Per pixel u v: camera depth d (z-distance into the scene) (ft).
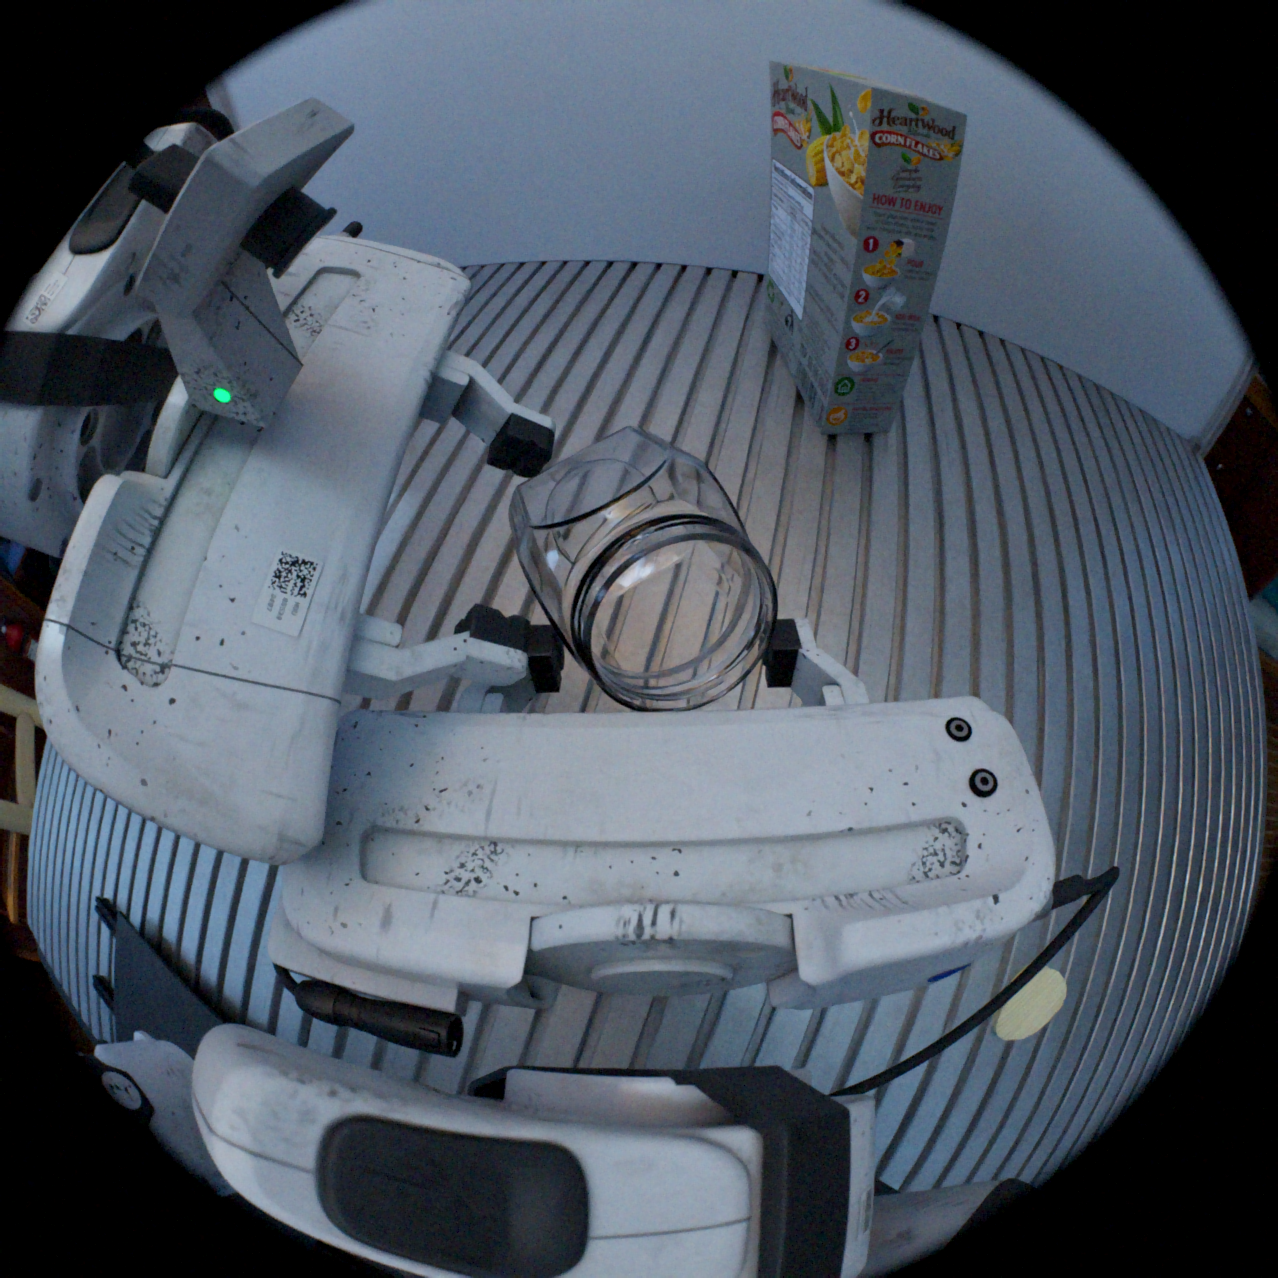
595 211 1.743
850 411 1.337
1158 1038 0.508
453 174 1.621
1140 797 0.890
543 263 3.250
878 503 1.311
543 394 1.603
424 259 0.499
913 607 1.181
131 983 0.818
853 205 0.791
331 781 0.417
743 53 0.906
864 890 0.329
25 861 2.066
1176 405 1.256
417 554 1.392
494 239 1.959
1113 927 0.756
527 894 0.351
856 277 0.937
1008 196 1.019
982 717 0.412
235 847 0.253
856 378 1.224
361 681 0.387
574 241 1.911
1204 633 1.003
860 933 0.269
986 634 1.130
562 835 0.378
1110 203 0.723
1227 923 0.570
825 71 0.598
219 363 0.249
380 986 0.322
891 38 0.619
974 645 1.163
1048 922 0.830
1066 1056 0.629
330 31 0.702
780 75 0.739
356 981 0.323
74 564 0.205
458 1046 0.310
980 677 1.092
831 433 1.418
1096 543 1.192
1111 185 0.644
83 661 0.210
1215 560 1.102
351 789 0.412
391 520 1.456
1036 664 1.079
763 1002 0.872
